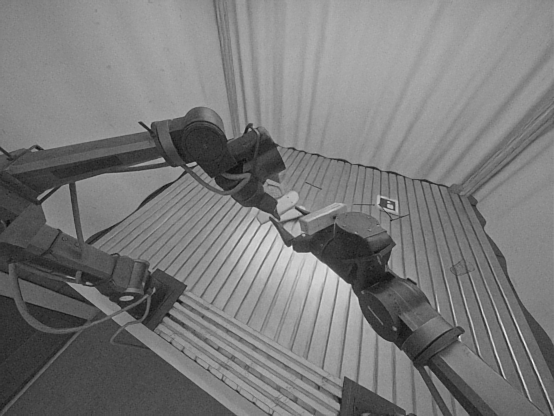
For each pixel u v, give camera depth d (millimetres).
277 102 1049
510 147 701
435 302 546
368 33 706
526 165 674
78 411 873
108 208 680
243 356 422
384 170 1027
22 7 394
